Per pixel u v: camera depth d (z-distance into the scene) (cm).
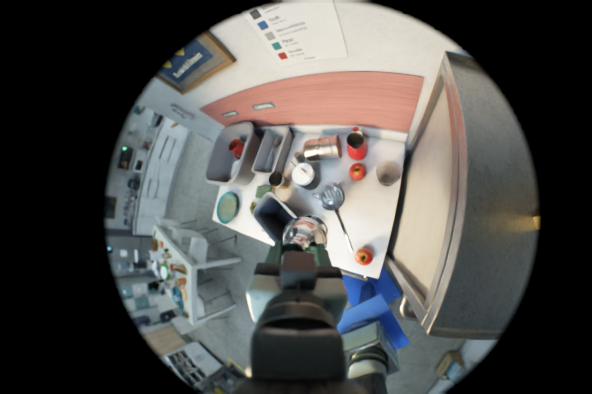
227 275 193.8
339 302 12.8
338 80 36.5
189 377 124.0
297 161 70.9
